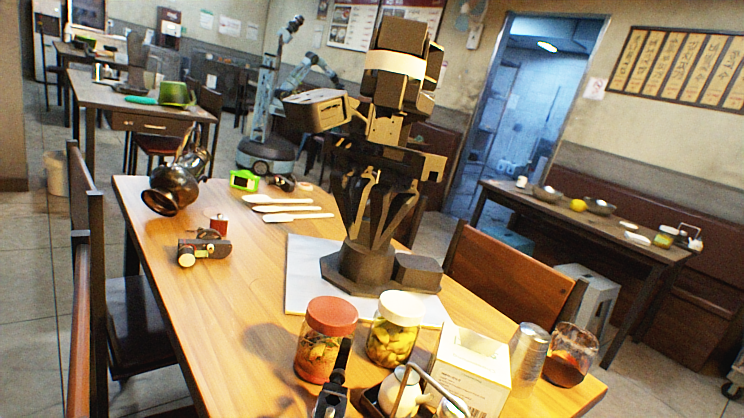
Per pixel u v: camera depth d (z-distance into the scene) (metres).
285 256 0.940
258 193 1.313
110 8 5.982
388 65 0.357
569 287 0.905
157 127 2.187
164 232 0.904
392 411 0.513
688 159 2.684
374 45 0.375
